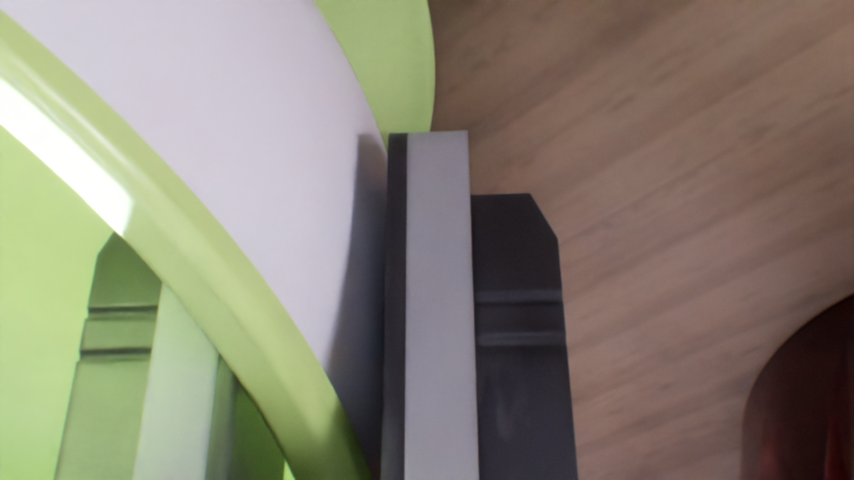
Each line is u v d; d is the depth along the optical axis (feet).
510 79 0.518
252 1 0.332
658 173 0.531
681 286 0.572
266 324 0.291
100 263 0.348
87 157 0.265
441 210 0.336
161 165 0.273
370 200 0.363
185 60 0.298
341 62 0.380
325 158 0.339
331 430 0.312
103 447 0.313
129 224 0.276
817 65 0.476
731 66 0.487
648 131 0.518
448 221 0.334
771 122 0.499
